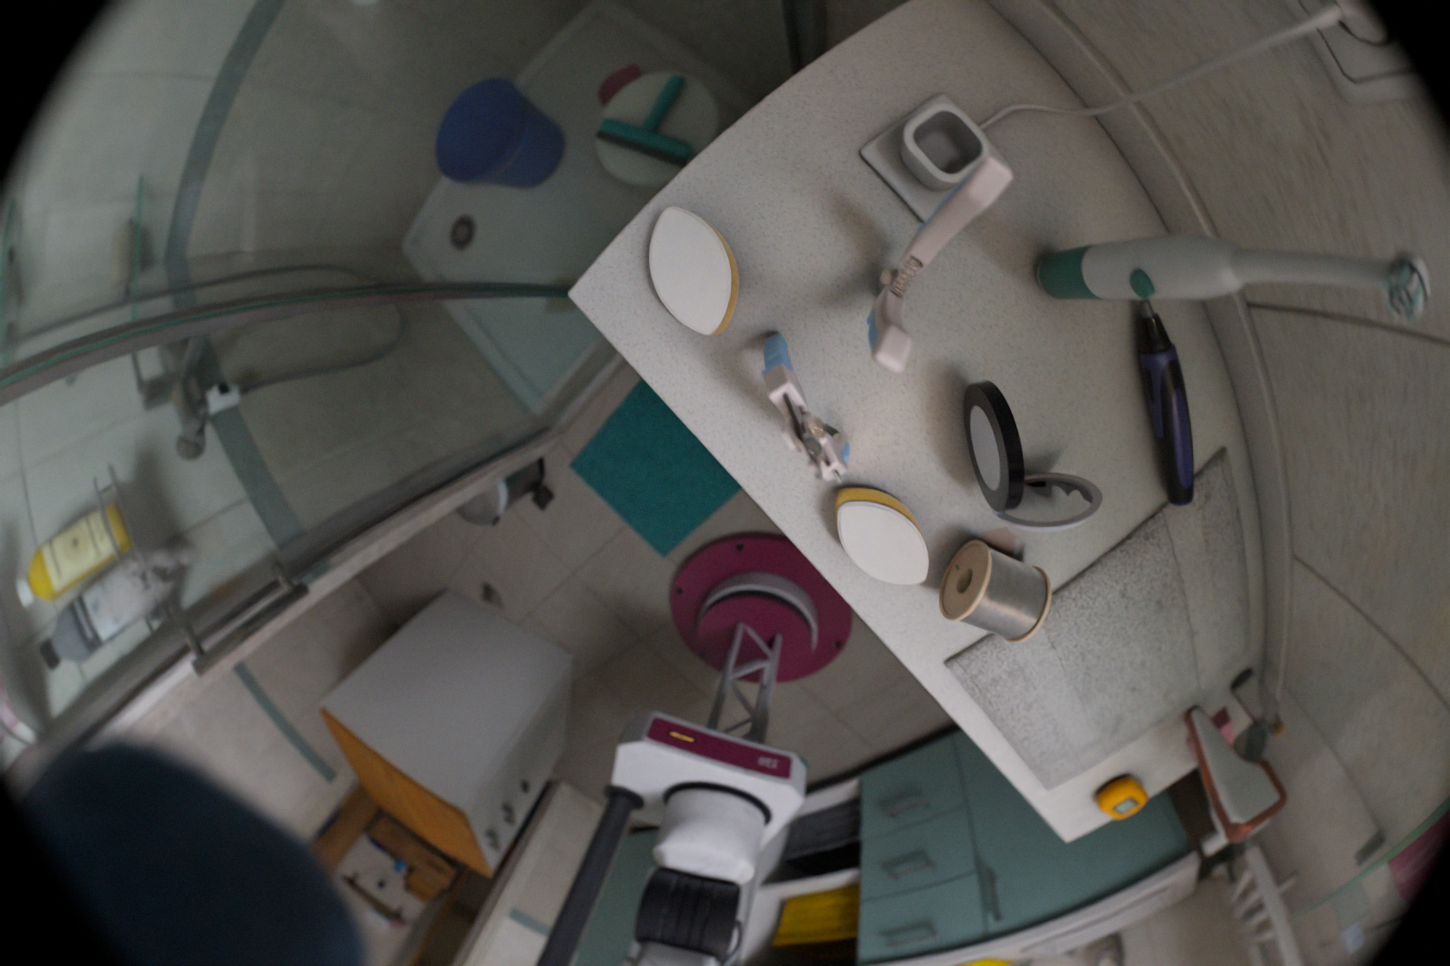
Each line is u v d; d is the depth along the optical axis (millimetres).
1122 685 304
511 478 1159
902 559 271
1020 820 881
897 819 1189
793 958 1103
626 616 1475
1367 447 81
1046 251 212
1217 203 129
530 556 1461
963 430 263
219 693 881
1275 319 132
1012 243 216
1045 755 349
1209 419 217
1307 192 60
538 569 1476
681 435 1199
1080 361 231
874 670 1385
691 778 687
